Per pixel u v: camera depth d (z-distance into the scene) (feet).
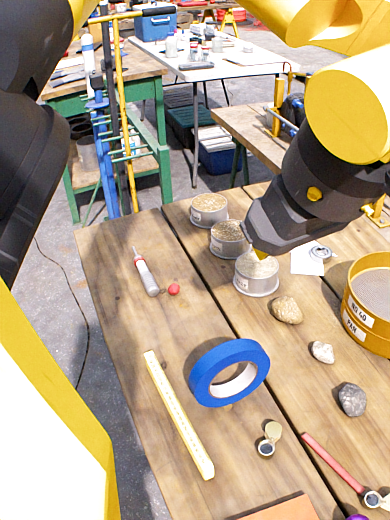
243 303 2.784
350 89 0.709
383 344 2.452
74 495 0.234
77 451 0.252
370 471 2.081
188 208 3.462
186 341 2.571
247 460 2.107
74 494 0.235
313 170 1.026
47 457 0.229
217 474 2.054
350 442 2.184
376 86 0.672
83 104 6.252
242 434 2.198
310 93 0.784
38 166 0.517
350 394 2.261
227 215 3.389
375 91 0.676
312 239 1.424
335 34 0.903
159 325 2.644
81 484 0.243
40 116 0.534
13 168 0.495
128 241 3.168
